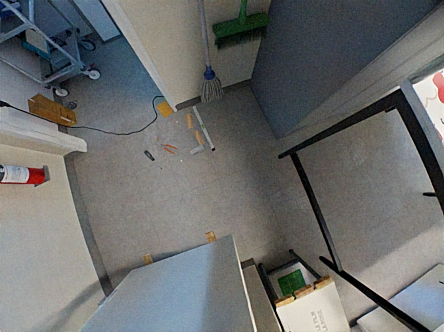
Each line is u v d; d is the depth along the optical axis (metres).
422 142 0.268
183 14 0.505
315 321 0.555
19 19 0.638
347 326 0.550
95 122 1.133
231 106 1.145
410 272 0.984
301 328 0.552
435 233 1.020
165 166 1.090
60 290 0.675
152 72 0.706
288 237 1.030
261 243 1.026
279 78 0.755
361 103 0.934
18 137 0.668
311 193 0.853
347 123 0.442
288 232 1.034
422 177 1.080
